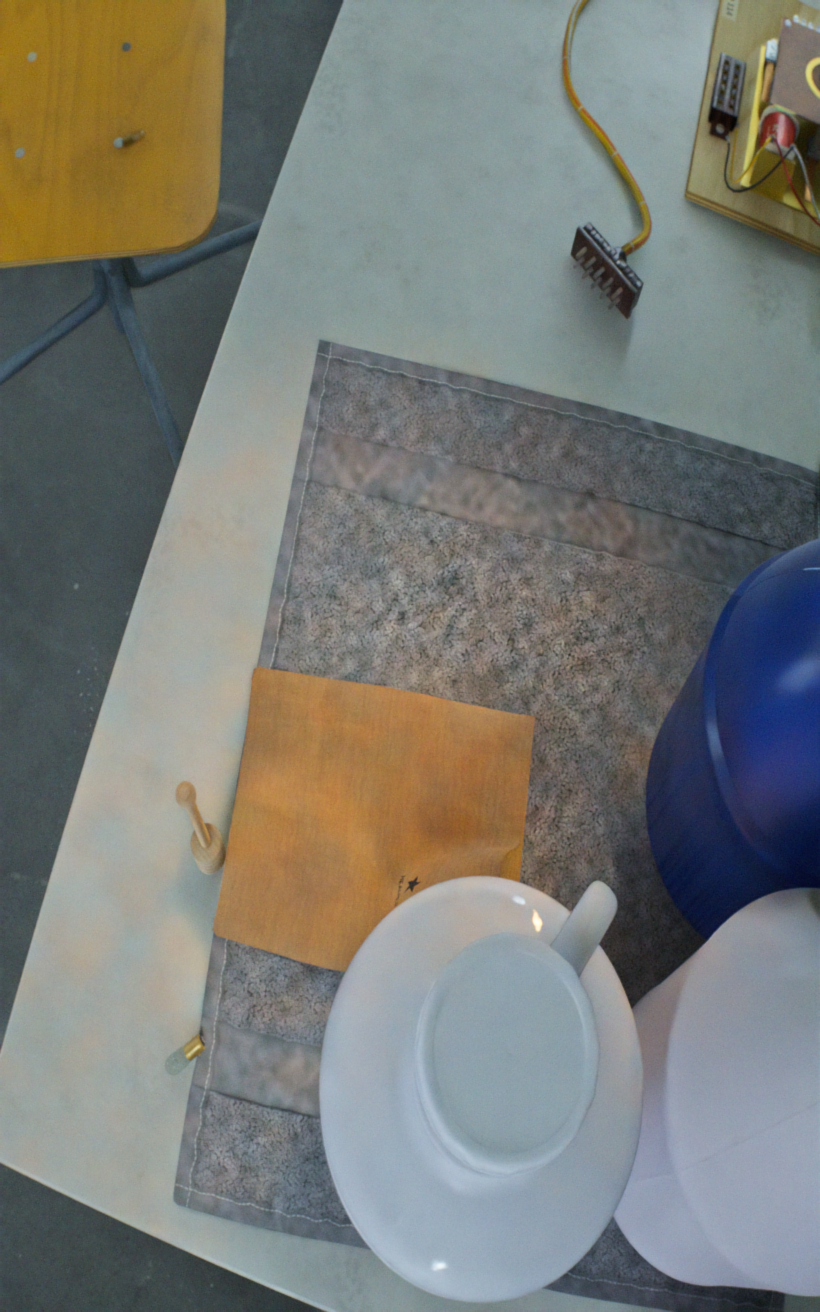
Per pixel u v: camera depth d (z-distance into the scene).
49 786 1.680
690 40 0.949
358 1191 0.499
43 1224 1.527
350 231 0.874
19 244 1.217
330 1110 0.509
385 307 0.858
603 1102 0.508
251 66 2.033
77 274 1.900
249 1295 1.524
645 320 0.870
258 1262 0.689
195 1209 0.690
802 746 0.541
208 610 0.790
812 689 0.532
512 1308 0.691
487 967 0.435
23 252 1.214
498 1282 0.493
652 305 0.874
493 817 0.749
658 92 0.930
